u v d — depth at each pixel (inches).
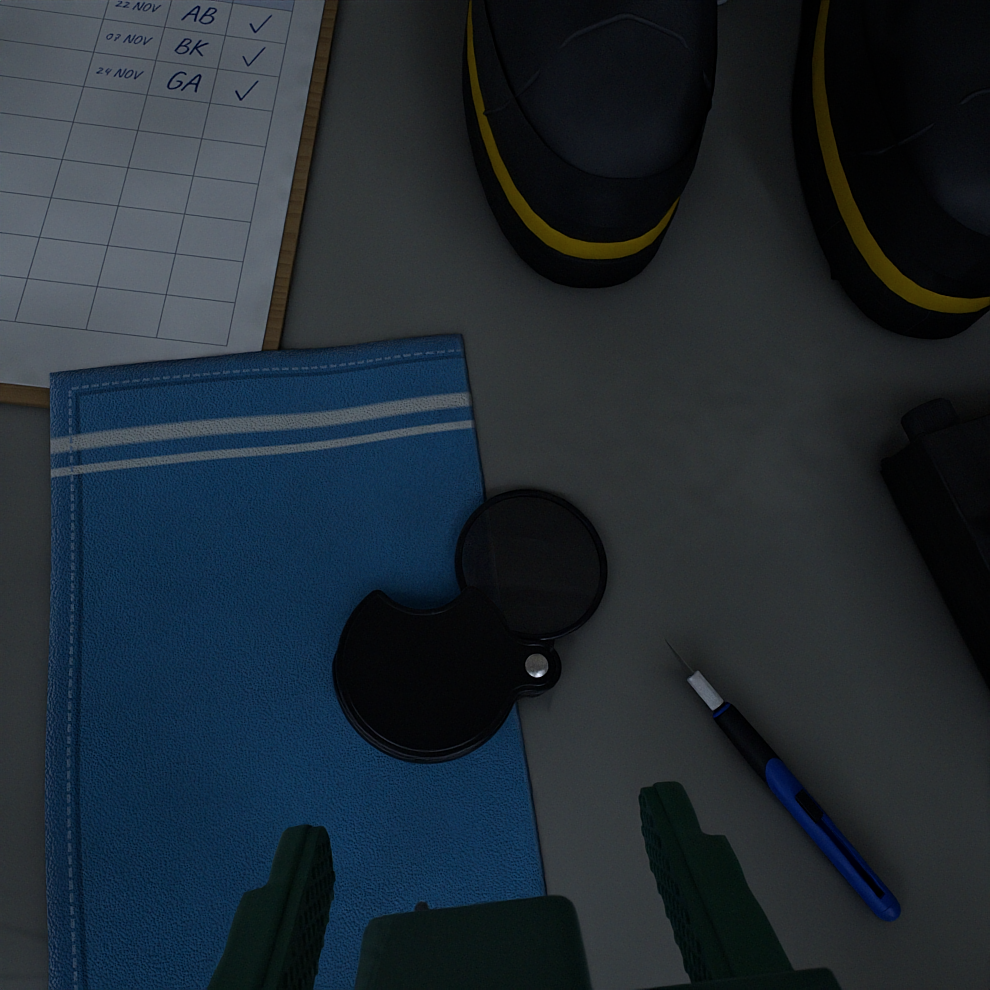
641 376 16.15
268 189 16.51
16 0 17.42
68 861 12.49
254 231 16.18
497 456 15.35
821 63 17.31
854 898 13.48
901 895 13.56
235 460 14.66
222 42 17.56
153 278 15.66
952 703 14.65
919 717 14.52
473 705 13.38
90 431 14.56
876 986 13.09
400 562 14.45
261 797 13.06
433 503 14.84
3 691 13.30
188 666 13.58
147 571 13.99
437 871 12.95
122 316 15.36
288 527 14.47
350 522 14.60
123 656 13.50
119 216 16.01
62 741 13.01
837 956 13.18
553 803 13.52
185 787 13.00
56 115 16.61
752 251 17.32
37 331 15.11
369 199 16.87
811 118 17.40
